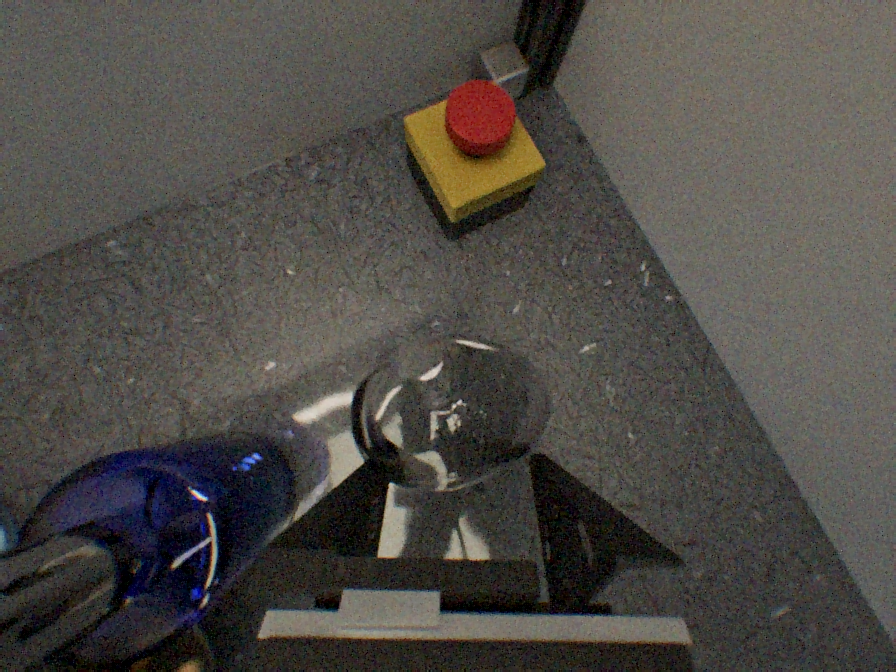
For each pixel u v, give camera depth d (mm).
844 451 223
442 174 222
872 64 139
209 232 257
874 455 208
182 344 245
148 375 240
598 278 279
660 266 286
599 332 273
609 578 102
